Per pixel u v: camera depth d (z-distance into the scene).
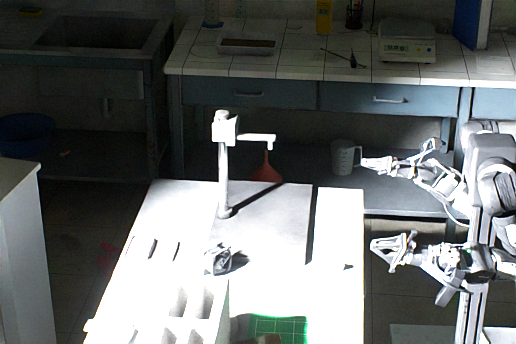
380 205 4.232
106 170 4.478
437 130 4.709
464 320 2.690
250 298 2.581
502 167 2.374
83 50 4.100
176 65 3.974
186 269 2.705
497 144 2.431
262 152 4.695
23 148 4.527
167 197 3.076
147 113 4.195
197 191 3.112
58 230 4.415
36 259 3.197
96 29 4.533
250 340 2.313
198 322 2.175
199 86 4.011
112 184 4.812
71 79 4.211
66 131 4.857
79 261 4.183
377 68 3.949
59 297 3.942
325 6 4.233
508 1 4.369
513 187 2.313
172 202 3.047
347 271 2.699
